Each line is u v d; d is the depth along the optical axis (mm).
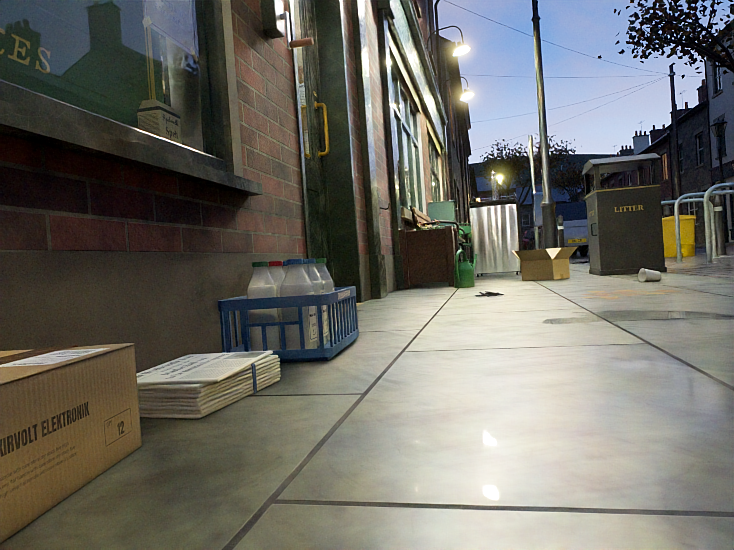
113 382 717
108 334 1146
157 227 1342
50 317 998
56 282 1017
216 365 1052
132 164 1235
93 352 684
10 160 936
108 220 1169
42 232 993
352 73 3594
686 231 9232
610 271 4620
